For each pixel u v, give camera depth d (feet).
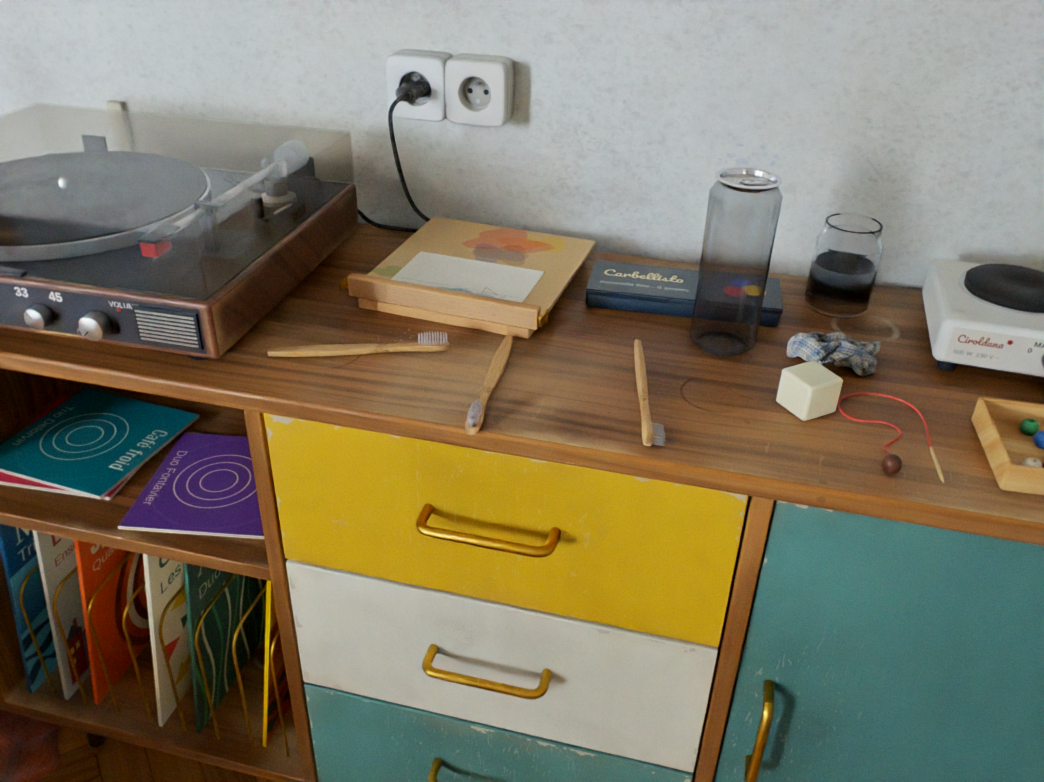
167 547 3.154
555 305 3.188
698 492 2.446
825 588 2.526
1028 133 3.076
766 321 3.068
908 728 2.712
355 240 3.656
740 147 3.341
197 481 3.453
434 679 3.124
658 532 2.550
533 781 3.274
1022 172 3.143
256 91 3.718
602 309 3.170
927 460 2.432
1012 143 3.104
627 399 2.663
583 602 2.761
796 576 2.530
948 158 3.180
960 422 2.597
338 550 2.919
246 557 3.118
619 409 2.616
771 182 2.680
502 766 3.275
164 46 3.720
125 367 2.756
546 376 2.767
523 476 2.571
